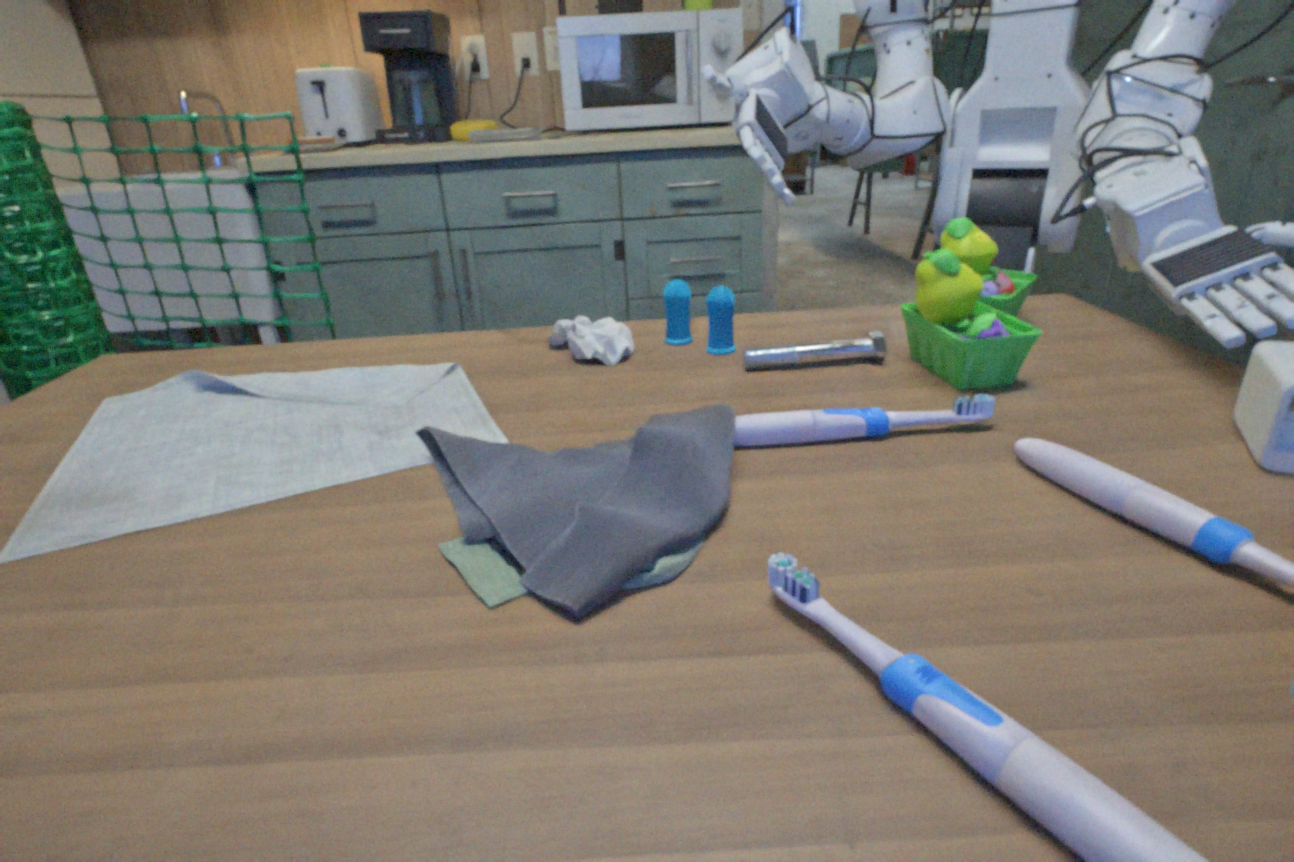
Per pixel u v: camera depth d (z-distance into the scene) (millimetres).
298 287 1800
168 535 465
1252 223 1603
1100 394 594
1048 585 374
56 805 283
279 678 341
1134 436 522
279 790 284
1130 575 378
